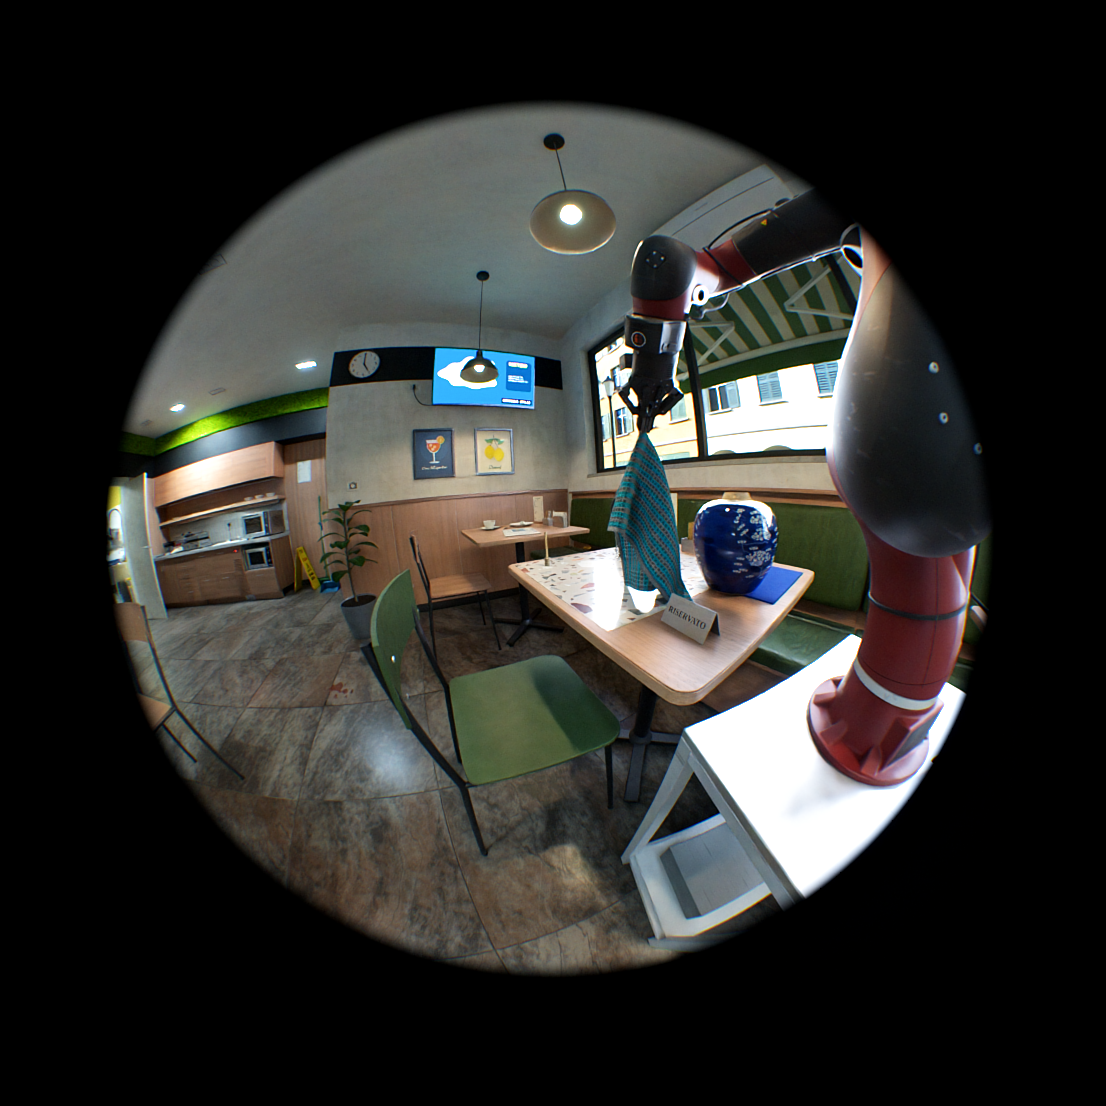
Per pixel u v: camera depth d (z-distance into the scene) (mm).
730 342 1630
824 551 711
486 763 400
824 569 708
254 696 714
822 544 720
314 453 2671
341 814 370
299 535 2707
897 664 83
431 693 1136
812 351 1120
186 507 1489
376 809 446
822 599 709
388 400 1789
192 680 497
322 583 2629
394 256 885
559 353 2426
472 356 1910
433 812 498
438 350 1763
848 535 611
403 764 676
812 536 763
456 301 1569
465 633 1803
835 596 653
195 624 1067
